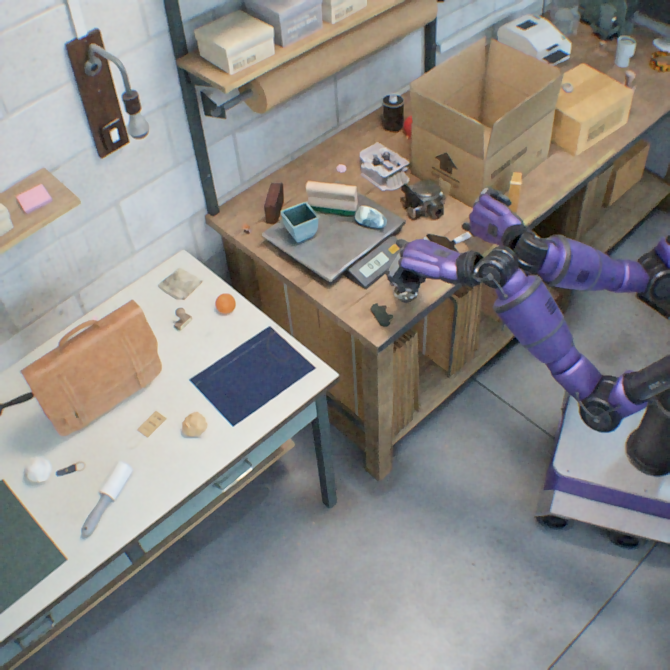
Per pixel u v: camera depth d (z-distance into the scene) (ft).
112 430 7.430
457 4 9.820
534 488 9.707
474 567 9.117
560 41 10.116
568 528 9.195
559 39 10.104
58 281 7.851
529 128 8.383
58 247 7.611
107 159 7.443
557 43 10.098
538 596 8.833
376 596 8.971
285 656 8.576
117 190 7.752
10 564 6.581
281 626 8.801
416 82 8.198
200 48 7.108
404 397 9.208
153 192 8.109
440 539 9.369
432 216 8.481
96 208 7.688
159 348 8.014
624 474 8.715
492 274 6.516
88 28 6.453
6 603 6.352
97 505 6.811
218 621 8.867
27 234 6.444
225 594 9.073
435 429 10.328
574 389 6.683
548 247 7.073
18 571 6.539
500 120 7.707
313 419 8.247
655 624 8.486
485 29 10.563
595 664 8.268
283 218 8.107
